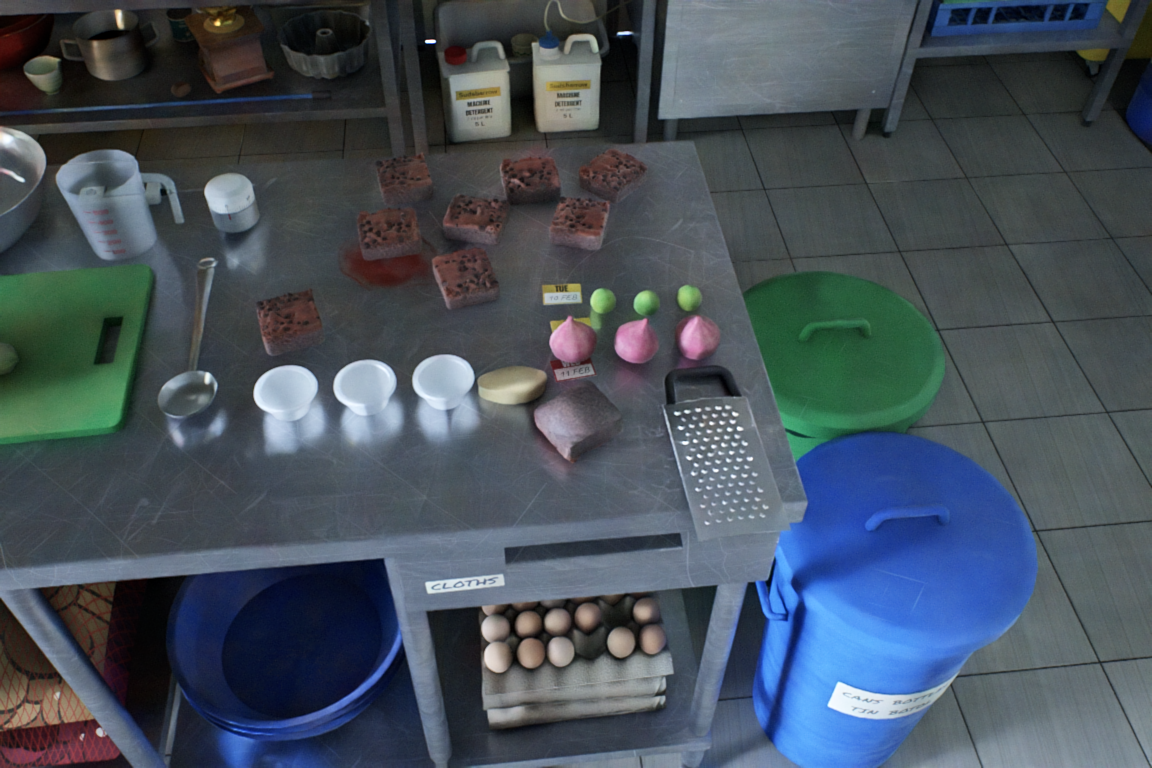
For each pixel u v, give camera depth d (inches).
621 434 46.41
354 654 66.92
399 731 66.17
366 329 50.68
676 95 112.99
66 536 42.36
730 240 109.28
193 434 46.07
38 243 54.69
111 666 65.24
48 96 111.81
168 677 68.44
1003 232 110.81
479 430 46.45
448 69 114.67
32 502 43.48
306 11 118.69
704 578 49.32
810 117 125.08
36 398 46.60
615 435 46.36
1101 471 89.12
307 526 42.85
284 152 118.81
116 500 43.60
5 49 112.48
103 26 115.38
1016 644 77.89
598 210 55.49
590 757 65.65
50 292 51.30
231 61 111.67
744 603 79.95
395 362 49.21
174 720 72.99
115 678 65.24
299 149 119.21
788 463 45.42
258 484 44.27
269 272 53.39
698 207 57.51
